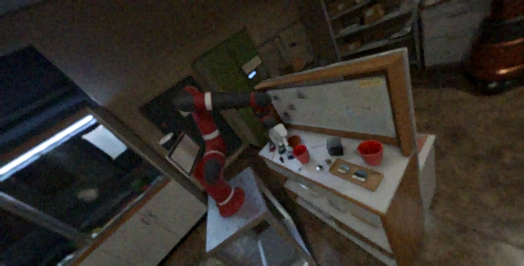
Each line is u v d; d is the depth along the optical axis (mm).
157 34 2235
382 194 693
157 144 2372
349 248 1274
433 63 2200
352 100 820
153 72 2255
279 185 2137
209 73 2250
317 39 3757
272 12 3225
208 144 1031
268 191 1378
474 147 1355
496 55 1474
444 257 1005
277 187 2128
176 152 805
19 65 1696
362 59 701
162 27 2258
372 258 1165
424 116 1812
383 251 1051
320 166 950
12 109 1723
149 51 2206
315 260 1328
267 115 923
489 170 1200
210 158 912
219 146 1023
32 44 1667
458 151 1392
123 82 2091
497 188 1111
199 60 2185
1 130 2378
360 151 836
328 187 845
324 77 783
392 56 585
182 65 2444
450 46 1991
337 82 811
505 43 1403
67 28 1785
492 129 1386
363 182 768
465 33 1846
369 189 729
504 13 1358
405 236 862
